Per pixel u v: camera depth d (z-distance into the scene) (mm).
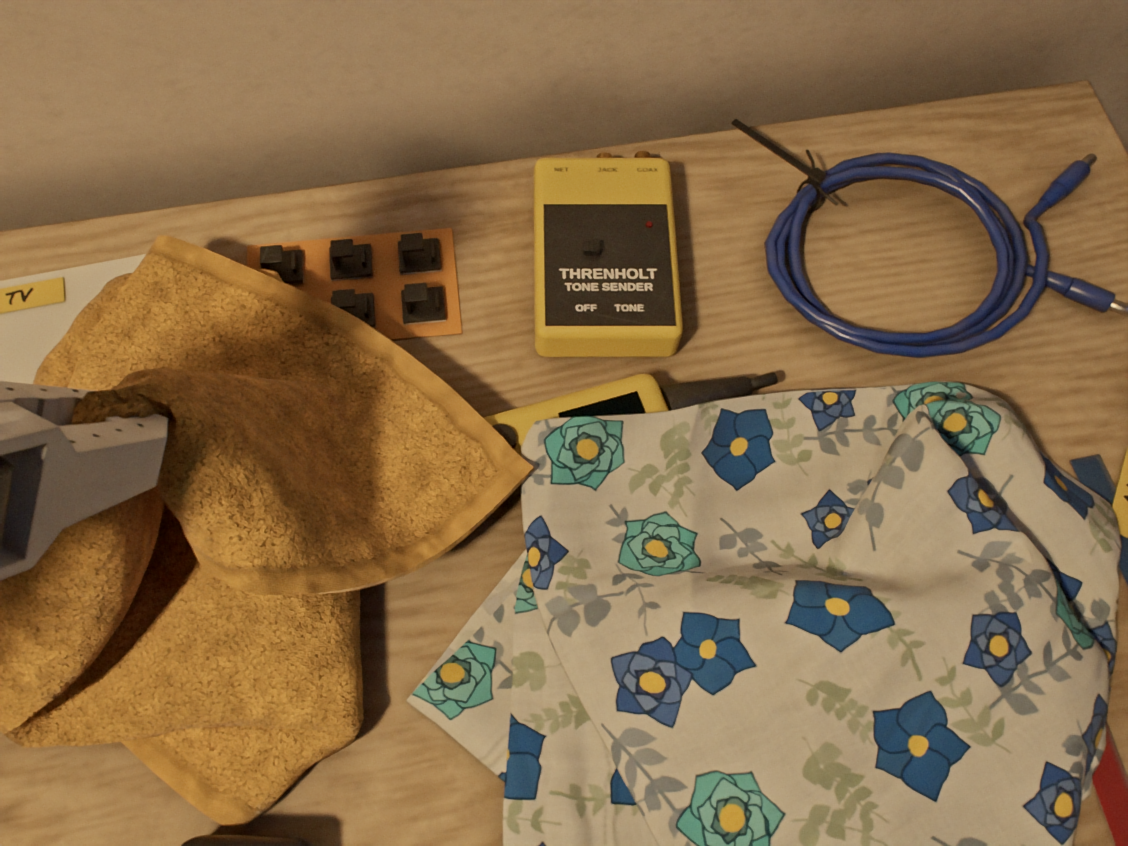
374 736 388
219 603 371
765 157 506
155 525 358
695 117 532
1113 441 443
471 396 449
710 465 431
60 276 470
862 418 443
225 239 481
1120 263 482
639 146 507
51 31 406
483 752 380
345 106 477
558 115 511
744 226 488
